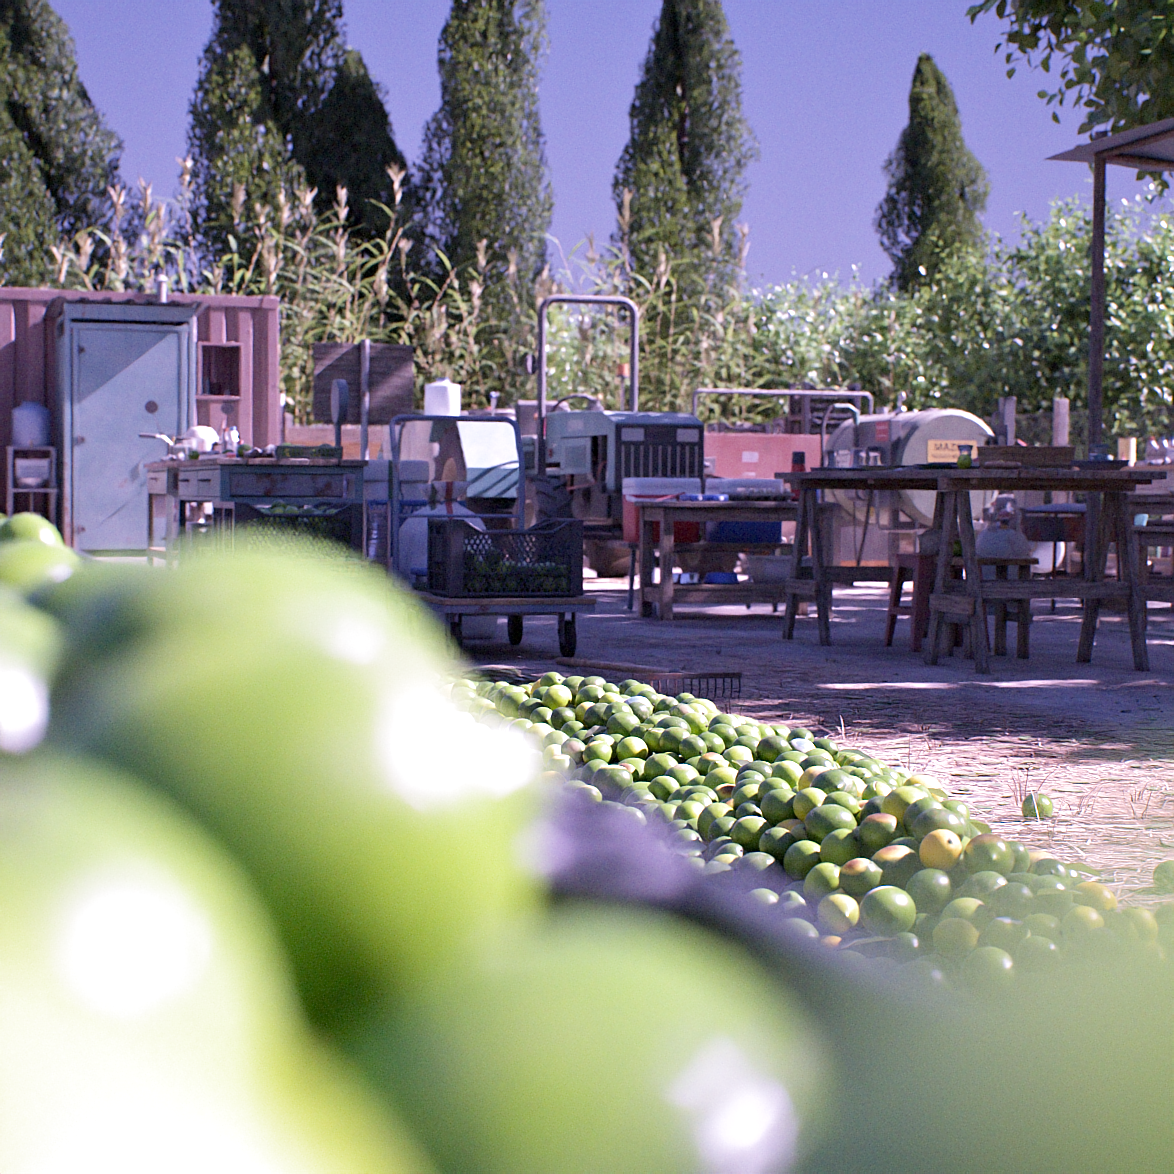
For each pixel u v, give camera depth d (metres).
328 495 10.053
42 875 0.230
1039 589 8.249
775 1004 0.313
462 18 27.922
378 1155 0.249
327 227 27.136
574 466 14.606
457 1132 0.246
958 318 25.156
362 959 0.293
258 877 0.289
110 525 20.210
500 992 0.260
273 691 0.300
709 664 8.427
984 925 0.076
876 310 30.405
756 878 3.291
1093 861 0.081
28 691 0.455
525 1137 0.243
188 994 0.234
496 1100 0.247
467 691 5.634
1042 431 24.836
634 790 4.125
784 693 7.243
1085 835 4.225
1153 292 24.159
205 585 0.404
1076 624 11.217
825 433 19.507
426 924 0.297
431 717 0.305
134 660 0.395
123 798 0.295
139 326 20.211
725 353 29.553
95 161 26.670
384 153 28.257
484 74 27.868
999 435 15.131
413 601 8.876
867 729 6.070
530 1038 0.253
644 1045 0.253
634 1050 0.252
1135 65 12.402
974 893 2.993
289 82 27.973
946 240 29.978
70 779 0.301
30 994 0.115
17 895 0.227
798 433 19.552
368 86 28.271
